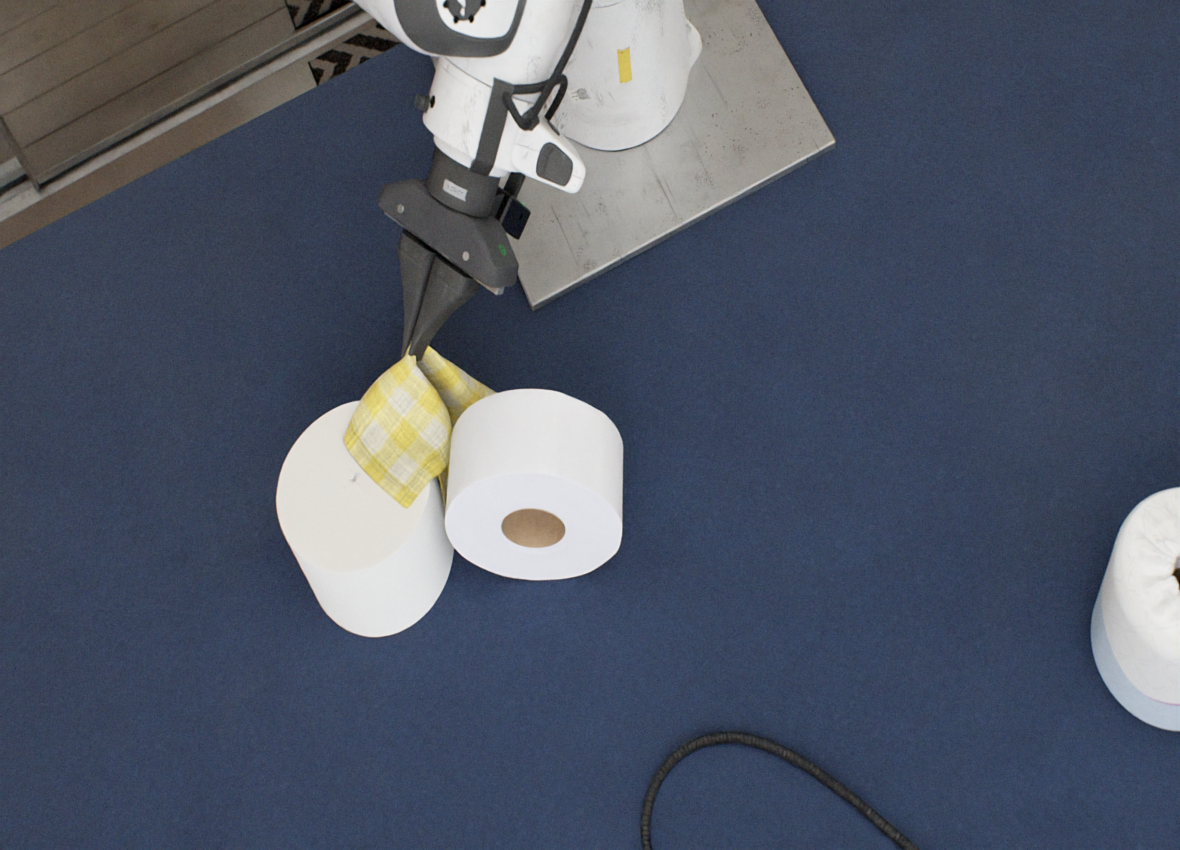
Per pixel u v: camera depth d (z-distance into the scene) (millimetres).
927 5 1410
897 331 1248
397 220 1112
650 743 1114
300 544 1127
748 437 1223
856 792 1073
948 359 1227
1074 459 1168
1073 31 1368
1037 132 1321
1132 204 1270
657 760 1107
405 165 1419
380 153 1432
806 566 1161
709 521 1193
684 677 1134
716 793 1088
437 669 1170
